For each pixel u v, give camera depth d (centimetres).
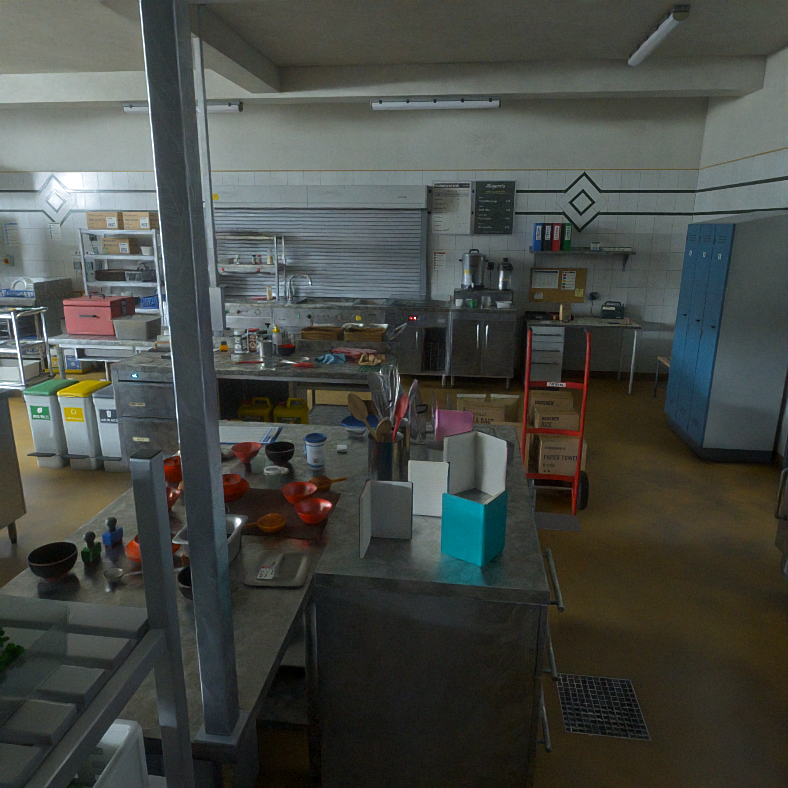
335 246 717.5
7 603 97.4
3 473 325.9
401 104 562.4
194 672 128.3
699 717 224.9
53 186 747.2
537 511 385.6
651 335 701.0
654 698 233.7
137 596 154.2
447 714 162.5
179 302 91.1
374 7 402.4
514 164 673.6
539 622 152.2
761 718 224.6
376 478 208.9
